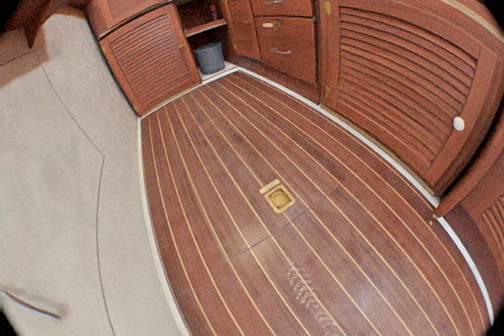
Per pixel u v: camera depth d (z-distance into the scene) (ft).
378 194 1.446
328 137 2.014
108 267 0.822
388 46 0.967
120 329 0.535
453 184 0.988
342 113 1.984
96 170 1.244
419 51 0.728
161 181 2.095
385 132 1.516
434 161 1.052
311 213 1.504
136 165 2.320
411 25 0.641
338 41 1.392
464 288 0.483
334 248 1.269
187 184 1.980
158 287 1.226
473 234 0.628
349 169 1.690
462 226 0.786
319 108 2.390
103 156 1.482
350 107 1.813
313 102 2.480
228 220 1.619
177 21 2.497
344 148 1.867
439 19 0.369
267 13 1.949
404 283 0.889
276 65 2.626
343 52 1.452
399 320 0.703
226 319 1.066
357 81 1.525
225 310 1.116
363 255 1.164
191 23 3.788
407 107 1.140
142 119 3.385
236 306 1.128
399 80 1.070
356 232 1.298
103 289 0.650
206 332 1.001
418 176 1.349
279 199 1.706
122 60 2.430
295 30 1.788
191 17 3.656
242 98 2.925
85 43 1.460
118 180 1.603
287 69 2.452
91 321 0.396
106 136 1.691
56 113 0.795
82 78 1.340
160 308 1.035
